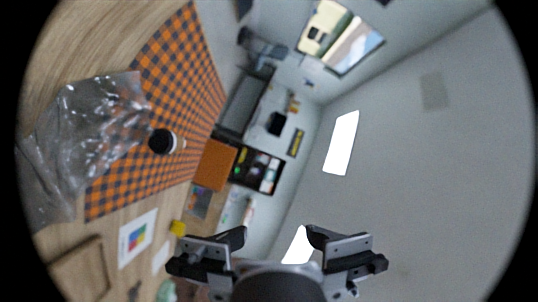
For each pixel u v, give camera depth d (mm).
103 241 92
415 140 892
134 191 197
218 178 1059
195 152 510
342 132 2214
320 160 2656
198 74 304
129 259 165
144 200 238
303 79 2719
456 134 507
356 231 1148
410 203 748
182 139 296
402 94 1153
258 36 1853
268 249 2871
